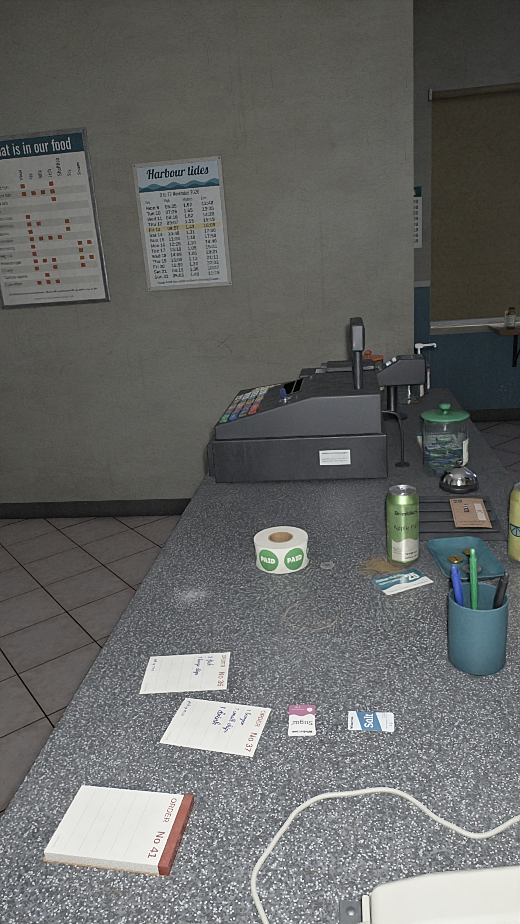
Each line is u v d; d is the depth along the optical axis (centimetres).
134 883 58.1
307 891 56.1
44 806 67.1
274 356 338.6
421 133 453.4
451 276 478.7
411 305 322.7
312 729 74.6
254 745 73.0
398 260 316.8
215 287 331.0
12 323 349.5
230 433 152.5
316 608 99.9
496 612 78.6
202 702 80.8
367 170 305.8
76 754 73.9
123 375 351.4
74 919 55.3
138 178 317.4
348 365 175.2
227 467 154.8
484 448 168.2
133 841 61.0
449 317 487.9
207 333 338.9
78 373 354.0
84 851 60.3
